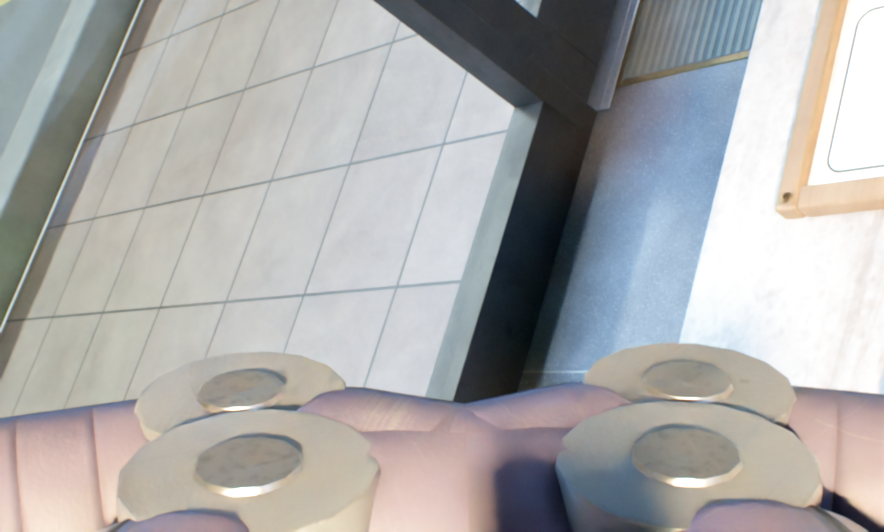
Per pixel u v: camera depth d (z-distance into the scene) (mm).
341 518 96
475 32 1980
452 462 104
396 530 100
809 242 577
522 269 2017
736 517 92
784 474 100
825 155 584
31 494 107
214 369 122
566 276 2030
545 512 101
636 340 1858
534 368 1991
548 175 2068
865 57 593
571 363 1936
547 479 102
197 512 96
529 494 102
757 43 659
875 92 579
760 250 596
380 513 101
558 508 101
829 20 613
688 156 1947
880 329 530
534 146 2050
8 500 107
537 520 100
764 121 631
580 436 106
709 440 104
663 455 102
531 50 2081
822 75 601
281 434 108
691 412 110
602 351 1899
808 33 635
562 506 101
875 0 603
